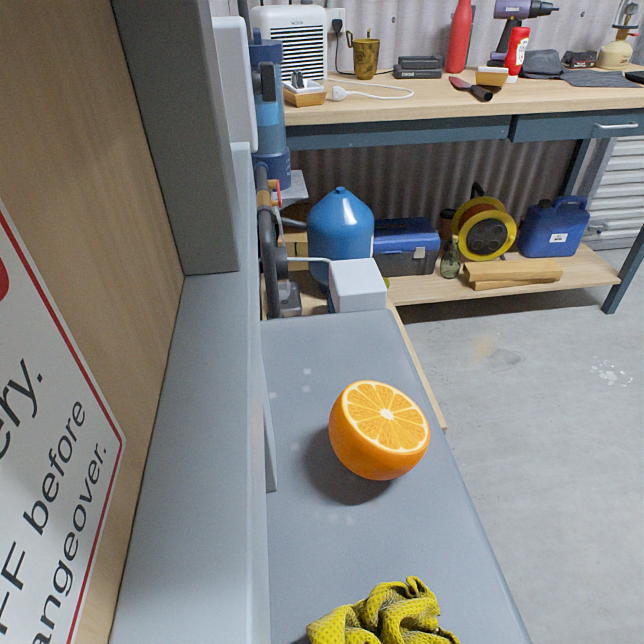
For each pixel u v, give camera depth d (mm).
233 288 247
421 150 1912
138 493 151
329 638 292
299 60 1301
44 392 99
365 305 1010
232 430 171
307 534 392
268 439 370
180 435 169
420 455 392
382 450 374
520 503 1232
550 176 2091
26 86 105
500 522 1190
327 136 1242
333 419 405
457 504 412
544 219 1804
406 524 398
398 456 377
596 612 1022
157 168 216
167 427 172
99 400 127
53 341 105
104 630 117
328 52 1622
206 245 246
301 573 367
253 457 169
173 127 205
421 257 1763
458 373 1630
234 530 140
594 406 1501
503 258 1902
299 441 469
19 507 86
